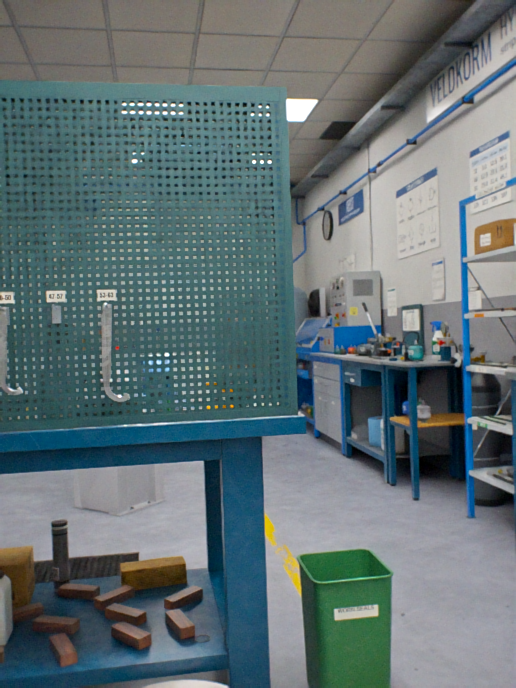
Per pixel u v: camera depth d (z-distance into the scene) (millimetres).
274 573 2993
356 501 4179
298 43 4689
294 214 9186
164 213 1642
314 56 4925
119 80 5252
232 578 1708
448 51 4397
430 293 5119
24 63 4873
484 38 4129
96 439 1617
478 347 4400
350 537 3467
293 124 6542
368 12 4266
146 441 1637
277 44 4702
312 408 6942
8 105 1578
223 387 1673
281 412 1699
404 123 5496
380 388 5758
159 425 1642
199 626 1897
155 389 1645
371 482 4675
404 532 3518
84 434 1612
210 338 1666
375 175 6238
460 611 2528
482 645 2256
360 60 5030
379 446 5059
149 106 1632
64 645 1746
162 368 1647
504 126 3977
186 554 3293
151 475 4332
